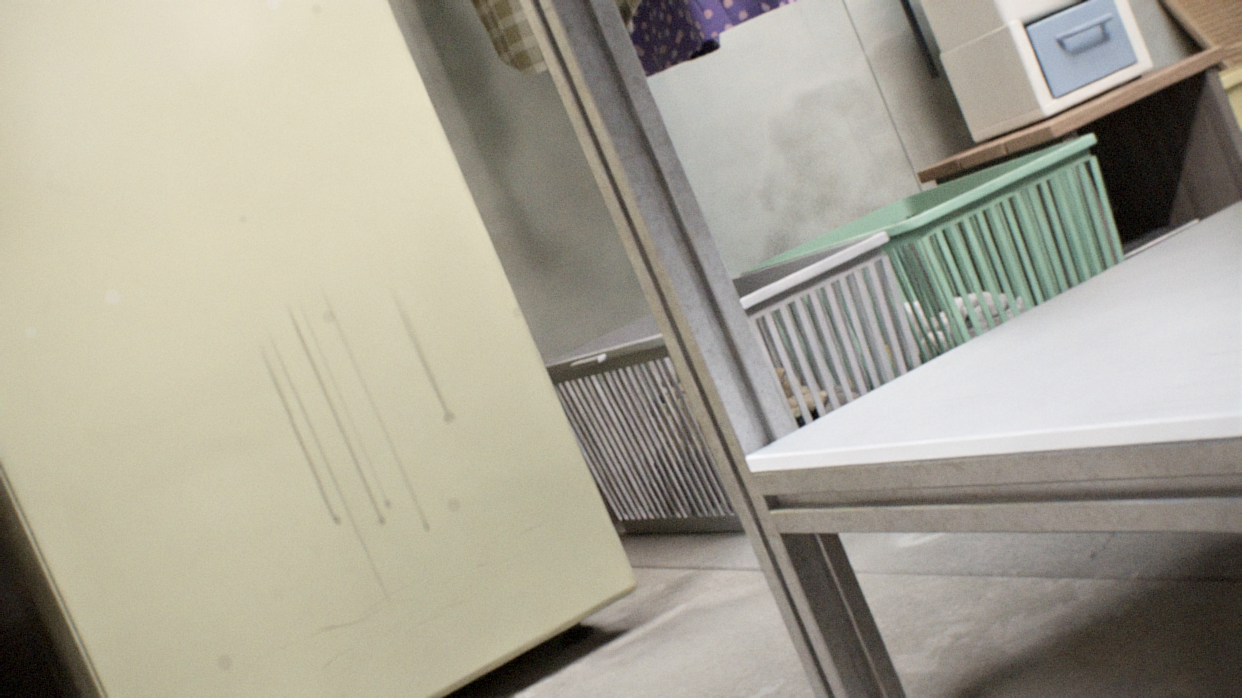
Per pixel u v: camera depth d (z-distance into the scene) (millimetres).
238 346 1606
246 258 1619
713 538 2060
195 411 1582
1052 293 2189
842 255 2032
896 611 1441
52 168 1552
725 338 1104
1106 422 765
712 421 1113
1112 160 2736
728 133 2604
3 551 1930
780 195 2631
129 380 1559
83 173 1563
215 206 1612
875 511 972
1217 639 1085
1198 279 1028
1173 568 1253
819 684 1127
